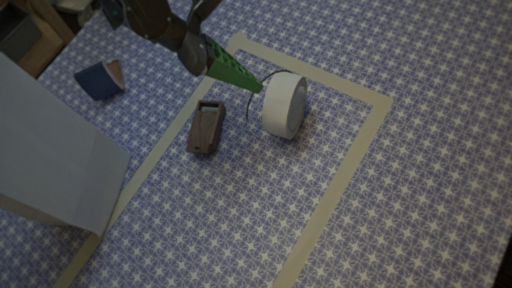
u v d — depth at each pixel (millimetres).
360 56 766
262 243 640
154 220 703
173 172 740
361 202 635
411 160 648
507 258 1318
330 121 715
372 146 675
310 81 765
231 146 738
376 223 614
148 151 776
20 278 710
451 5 773
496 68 689
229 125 761
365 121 699
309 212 646
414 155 651
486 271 551
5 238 757
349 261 597
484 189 601
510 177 601
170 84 844
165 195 721
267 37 843
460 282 552
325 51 791
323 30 817
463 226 584
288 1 878
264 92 778
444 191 613
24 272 714
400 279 570
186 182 724
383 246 596
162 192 726
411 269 573
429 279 562
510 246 1332
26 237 747
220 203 689
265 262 625
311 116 729
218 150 740
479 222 582
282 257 623
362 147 678
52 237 734
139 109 831
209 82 821
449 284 553
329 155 685
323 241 620
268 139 727
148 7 472
